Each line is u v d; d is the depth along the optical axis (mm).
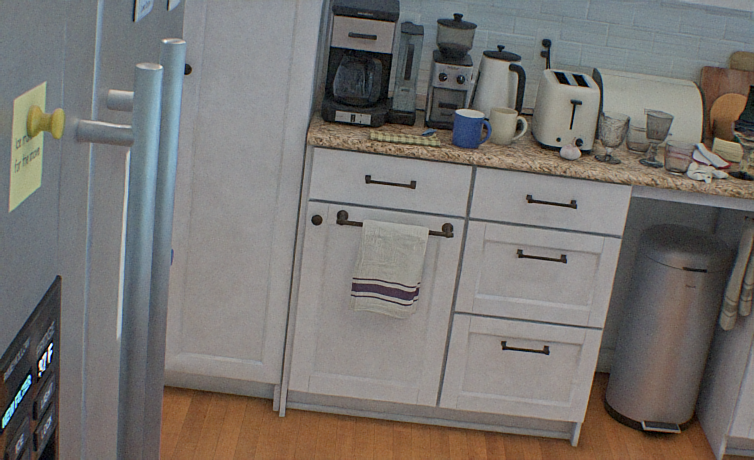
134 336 1002
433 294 3483
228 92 3335
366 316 3520
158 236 1082
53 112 798
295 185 3415
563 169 3327
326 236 3434
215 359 3608
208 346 3601
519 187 3366
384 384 3585
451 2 3817
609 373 4212
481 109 3586
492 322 3508
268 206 3445
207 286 3535
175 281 3525
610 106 3637
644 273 3717
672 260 3632
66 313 983
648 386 3775
